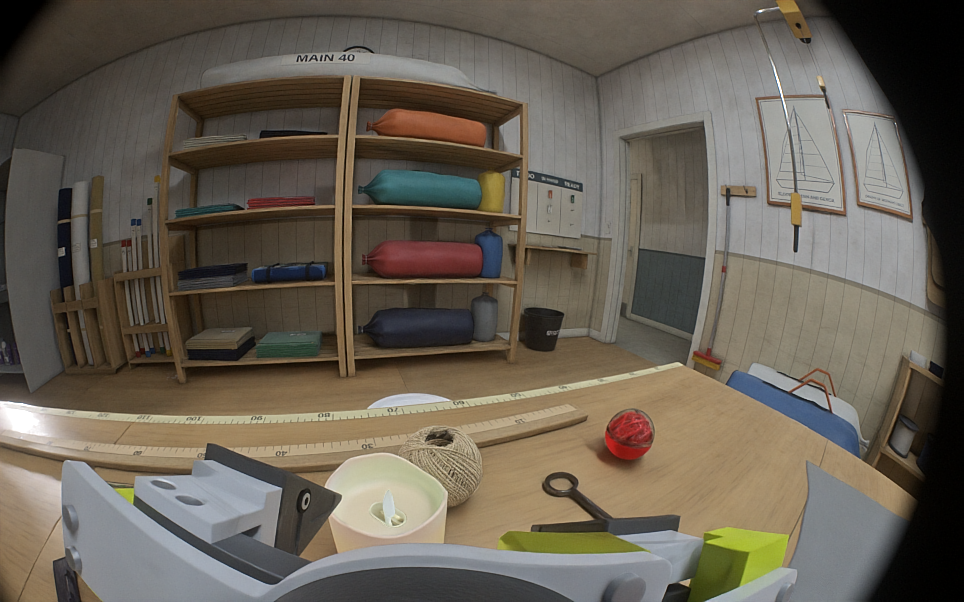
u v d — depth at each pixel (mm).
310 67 1396
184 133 1573
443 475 241
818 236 792
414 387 1894
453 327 2126
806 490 169
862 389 517
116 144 1348
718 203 1508
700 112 1392
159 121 1449
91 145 1226
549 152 2429
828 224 697
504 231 2535
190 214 1452
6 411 187
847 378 641
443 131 1731
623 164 2371
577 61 2087
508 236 2557
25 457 147
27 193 775
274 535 60
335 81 1472
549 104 2286
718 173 1437
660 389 509
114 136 1311
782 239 1066
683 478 273
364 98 1767
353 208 1737
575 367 2255
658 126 1819
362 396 1752
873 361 449
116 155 1383
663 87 1617
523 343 2799
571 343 2839
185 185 1716
